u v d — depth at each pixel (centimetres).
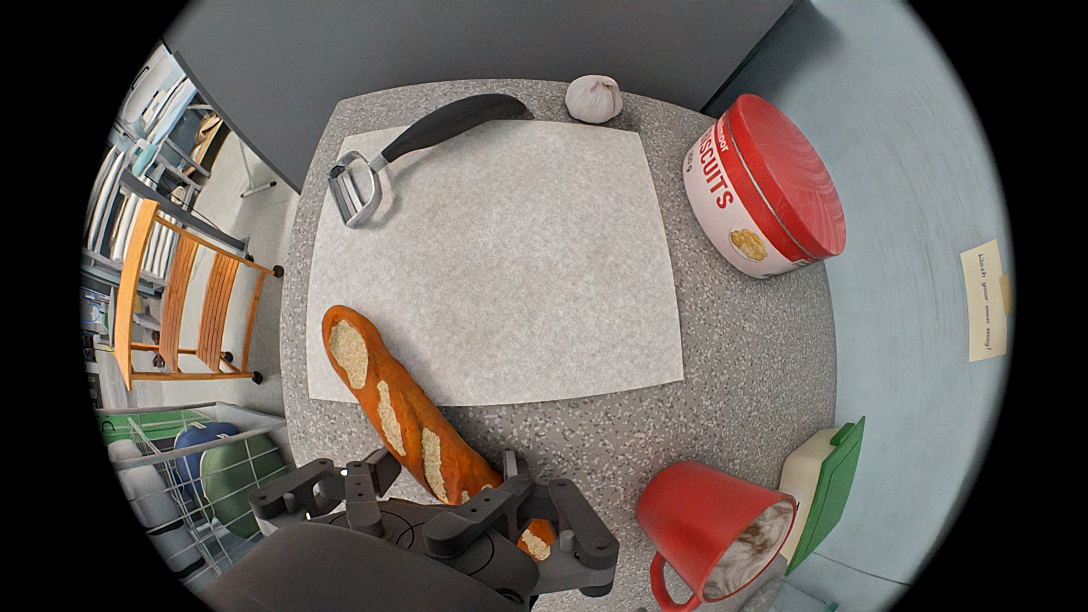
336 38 13.7
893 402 12.2
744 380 19.3
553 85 21.9
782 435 19.2
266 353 83.3
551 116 20.9
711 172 17.5
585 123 21.3
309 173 16.4
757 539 9.6
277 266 87.7
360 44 16.0
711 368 18.9
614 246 18.8
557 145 19.7
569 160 19.6
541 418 16.3
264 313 86.4
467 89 20.3
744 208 15.8
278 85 15.0
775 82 24.9
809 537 10.8
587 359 17.0
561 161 19.4
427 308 15.9
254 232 90.6
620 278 18.4
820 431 19.5
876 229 15.9
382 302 15.5
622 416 17.1
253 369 79.6
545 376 16.4
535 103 21.0
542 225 18.2
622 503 15.9
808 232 12.4
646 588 14.2
